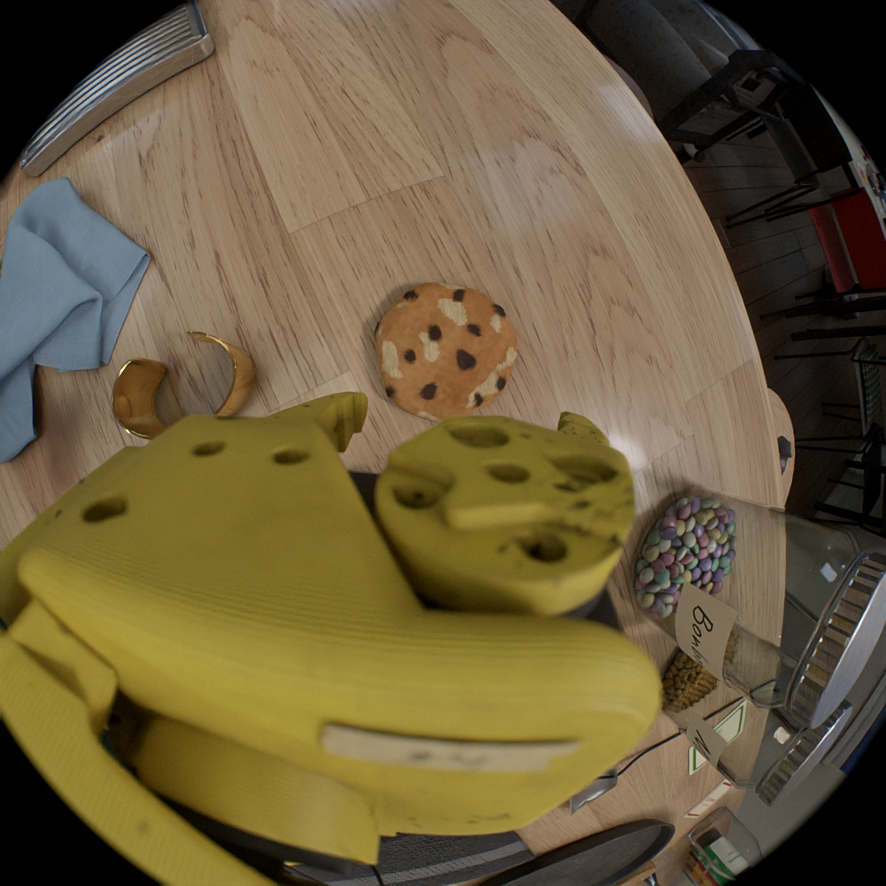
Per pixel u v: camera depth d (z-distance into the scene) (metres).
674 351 0.211
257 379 0.173
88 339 0.142
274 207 0.162
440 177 0.175
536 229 0.187
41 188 0.098
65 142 0.108
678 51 0.522
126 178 0.138
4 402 0.130
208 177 0.151
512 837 0.239
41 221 0.111
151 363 0.145
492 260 0.185
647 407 0.212
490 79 0.169
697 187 1.225
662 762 0.276
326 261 0.171
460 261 0.183
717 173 1.239
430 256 0.180
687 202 0.202
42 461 0.149
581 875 0.306
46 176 0.116
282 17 0.133
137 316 0.155
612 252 0.196
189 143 0.144
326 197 0.166
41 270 0.112
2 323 0.110
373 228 0.173
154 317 0.157
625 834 0.265
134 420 0.144
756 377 0.229
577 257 0.193
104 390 0.155
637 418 0.211
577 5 0.693
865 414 1.034
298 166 0.160
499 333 0.179
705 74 0.513
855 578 0.088
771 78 0.408
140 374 0.143
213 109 0.142
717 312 0.215
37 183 0.115
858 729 0.557
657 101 0.728
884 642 0.695
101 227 0.131
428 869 0.234
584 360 0.201
